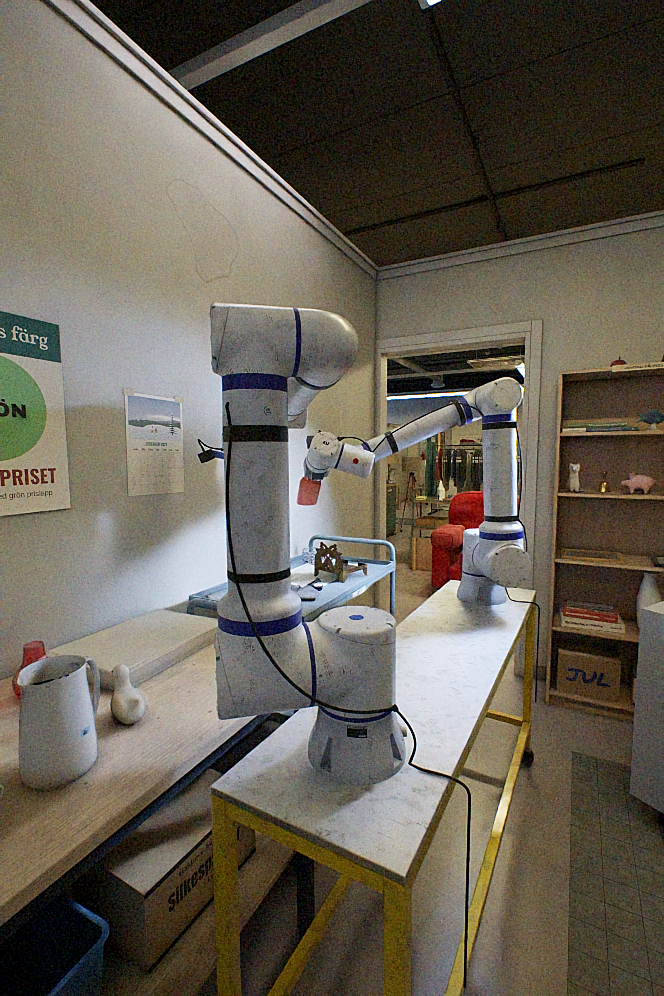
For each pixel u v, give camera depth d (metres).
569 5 2.195
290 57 2.474
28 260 1.200
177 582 1.698
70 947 1.005
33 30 1.187
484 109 2.858
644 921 1.421
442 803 0.848
